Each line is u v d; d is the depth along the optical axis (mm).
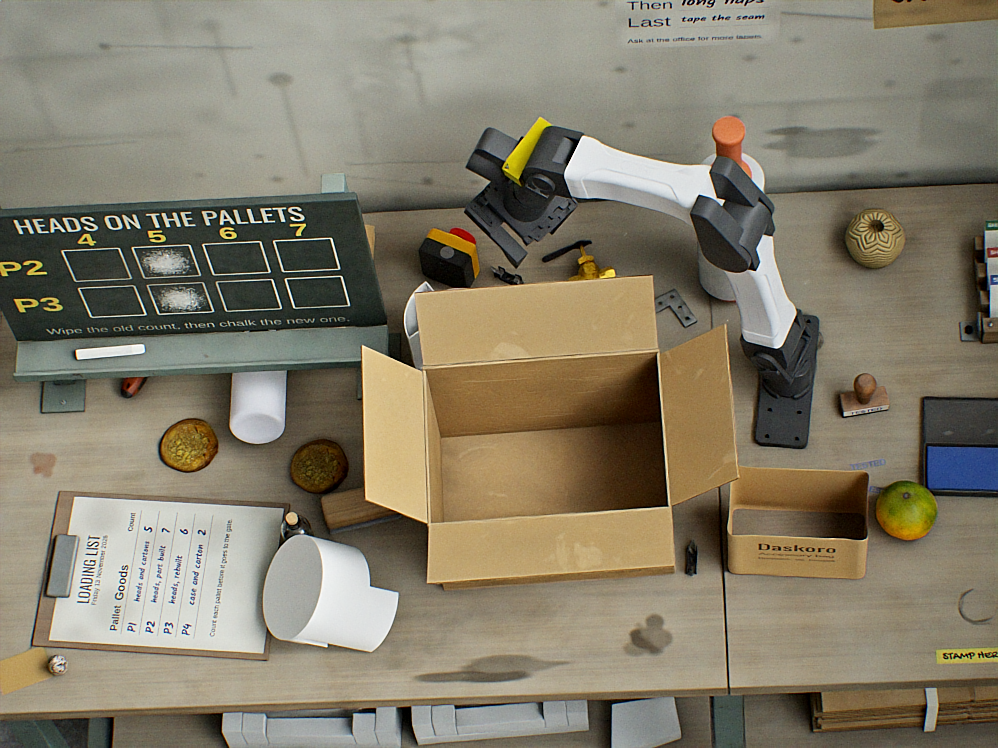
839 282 3954
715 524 3805
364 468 3555
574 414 3842
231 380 3961
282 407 3858
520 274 4000
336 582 3684
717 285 3893
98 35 3678
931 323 3914
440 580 3510
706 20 3655
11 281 3683
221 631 3786
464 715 4259
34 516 3890
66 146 3920
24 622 3820
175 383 3966
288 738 4274
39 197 4042
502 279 3993
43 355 3819
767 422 3854
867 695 4177
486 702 3741
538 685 3722
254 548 3837
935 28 3679
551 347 3689
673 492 3597
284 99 3818
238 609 3798
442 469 3869
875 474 3819
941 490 3783
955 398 3852
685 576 3774
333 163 3966
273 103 3827
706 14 3643
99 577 3836
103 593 3825
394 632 3771
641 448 3859
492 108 3842
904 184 4029
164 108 3836
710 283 3900
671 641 3735
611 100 3826
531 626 3760
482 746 4303
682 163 3973
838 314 3932
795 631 3727
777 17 3650
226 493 3883
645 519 3573
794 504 3789
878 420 3855
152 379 3972
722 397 3587
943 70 3767
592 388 3775
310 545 3713
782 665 3707
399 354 3953
